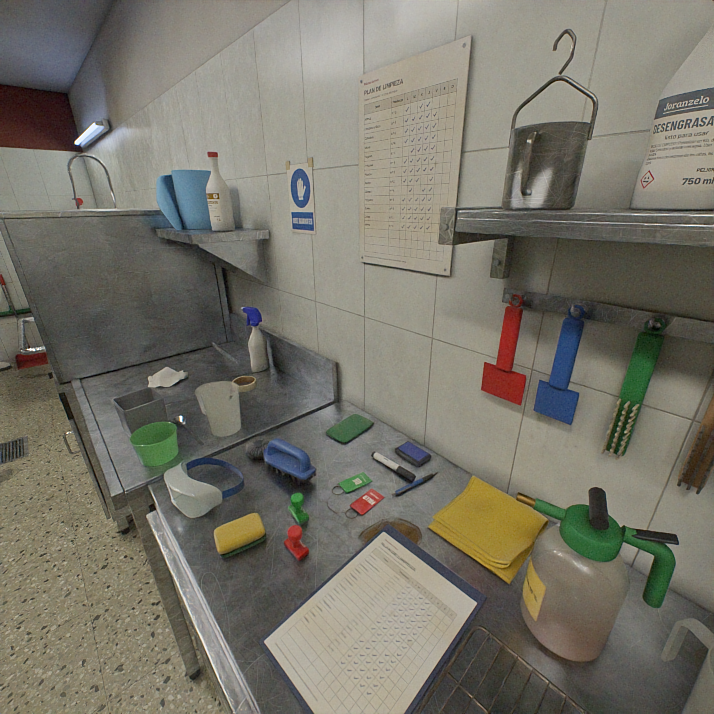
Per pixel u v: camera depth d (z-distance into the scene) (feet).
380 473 3.011
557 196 1.612
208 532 2.486
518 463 2.659
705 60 1.230
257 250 4.561
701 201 1.318
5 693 4.007
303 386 4.586
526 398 2.475
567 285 2.087
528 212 1.507
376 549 2.336
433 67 2.301
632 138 1.706
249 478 2.970
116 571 5.327
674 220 1.179
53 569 5.365
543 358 2.307
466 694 1.658
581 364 2.146
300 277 4.178
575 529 1.626
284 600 2.057
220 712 3.842
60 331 4.537
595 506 1.591
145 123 6.705
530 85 1.957
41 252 4.206
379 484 2.894
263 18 3.477
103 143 9.571
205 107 4.788
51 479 7.122
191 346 5.675
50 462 7.592
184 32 4.714
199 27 4.401
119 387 4.603
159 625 4.640
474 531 2.434
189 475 3.008
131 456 3.343
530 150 1.488
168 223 4.974
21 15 6.744
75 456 7.766
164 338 5.376
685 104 1.277
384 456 3.212
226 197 4.138
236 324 5.809
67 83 10.556
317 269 3.887
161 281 5.126
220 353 5.616
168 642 4.459
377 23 2.547
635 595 2.066
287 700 1.644
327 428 3.617
